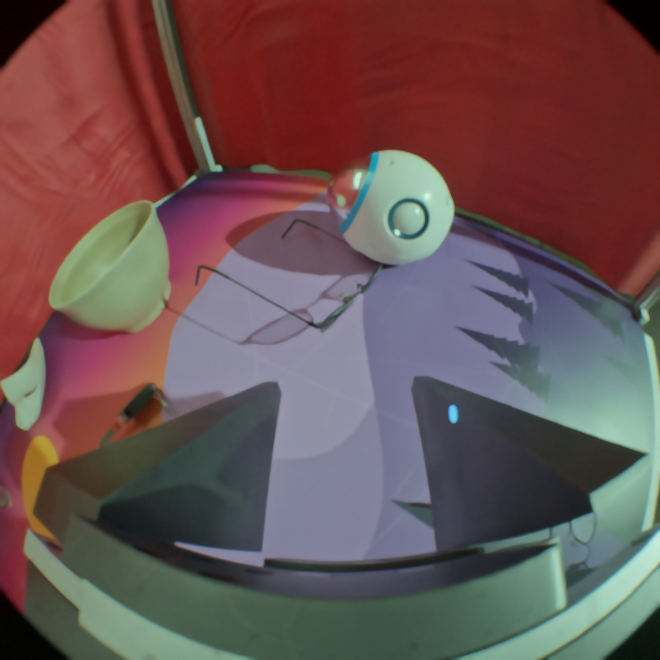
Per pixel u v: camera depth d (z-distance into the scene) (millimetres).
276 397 109
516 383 197
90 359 237
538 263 278
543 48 93
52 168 191
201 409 67
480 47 138
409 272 274
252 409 80
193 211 395
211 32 206
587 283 257
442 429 73
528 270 271
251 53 246
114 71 173
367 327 239
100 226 224
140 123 300
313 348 230
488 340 223
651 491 92
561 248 287
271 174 444
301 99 315
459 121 241
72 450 170
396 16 145
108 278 164
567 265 277
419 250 223
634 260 194
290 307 257
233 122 391
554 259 283
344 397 204
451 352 219
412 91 237
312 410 200
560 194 230
